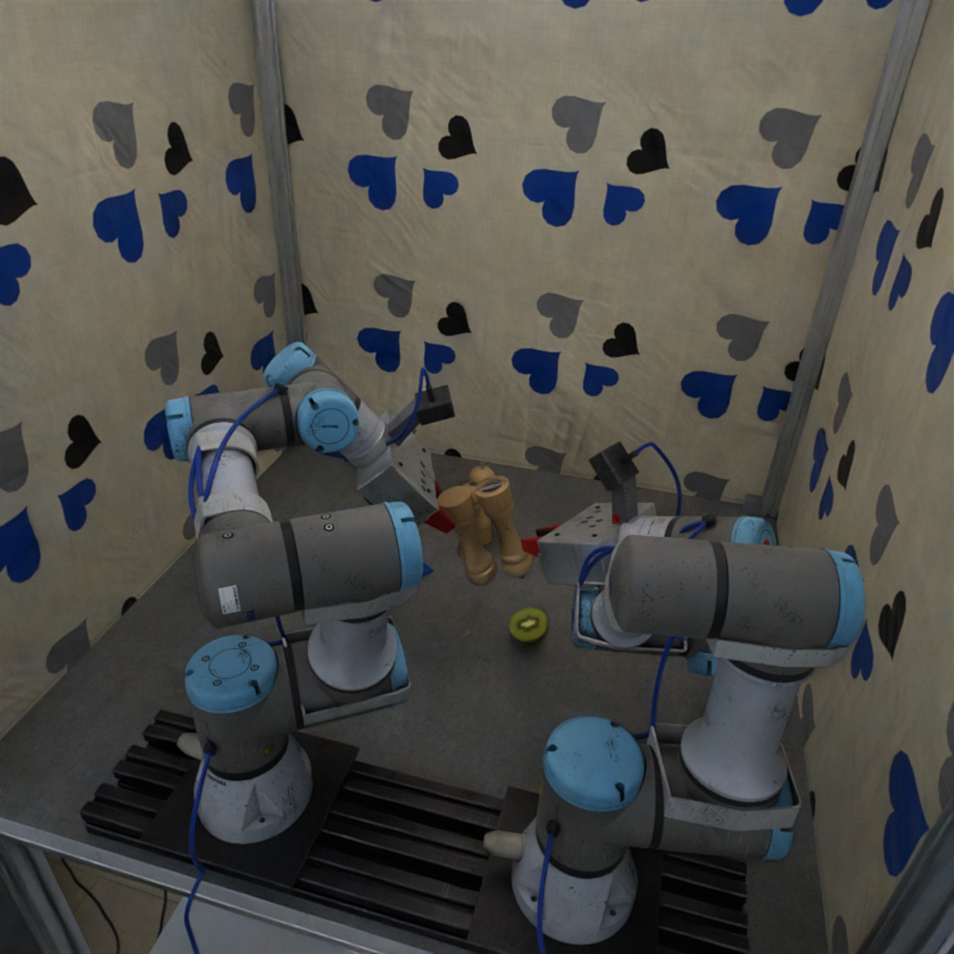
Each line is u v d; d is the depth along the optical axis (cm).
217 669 74.3
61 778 91.8
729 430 140.5
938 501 69.2
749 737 60.6
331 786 86.7
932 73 93.2
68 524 101.7
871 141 108.9
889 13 103.3
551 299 136.8
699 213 122.7
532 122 122.4
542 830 70.8
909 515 75.7
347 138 131.8
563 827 67.4
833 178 115.1
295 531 58.7
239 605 56.5
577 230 129.3
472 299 140.9
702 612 54.1
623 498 83.1
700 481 147.5
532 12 114.5
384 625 69.8
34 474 94.5
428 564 129.0
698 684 107.6
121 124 99.0
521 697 104.7
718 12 108.3
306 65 127.3
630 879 73.7
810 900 81.8
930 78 93.7
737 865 80.7
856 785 77.6
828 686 92.8
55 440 97.0
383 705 79.3
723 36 109.6
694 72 112.9
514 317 140.4
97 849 84.7
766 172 117.1
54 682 104.2
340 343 153.4
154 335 112.5
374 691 76.3
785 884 83.2
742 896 78.0
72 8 88.4
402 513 61.3
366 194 136.0
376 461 88.1
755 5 106.8
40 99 86.2
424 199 133.6
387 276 143.1
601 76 116.4
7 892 125.0
